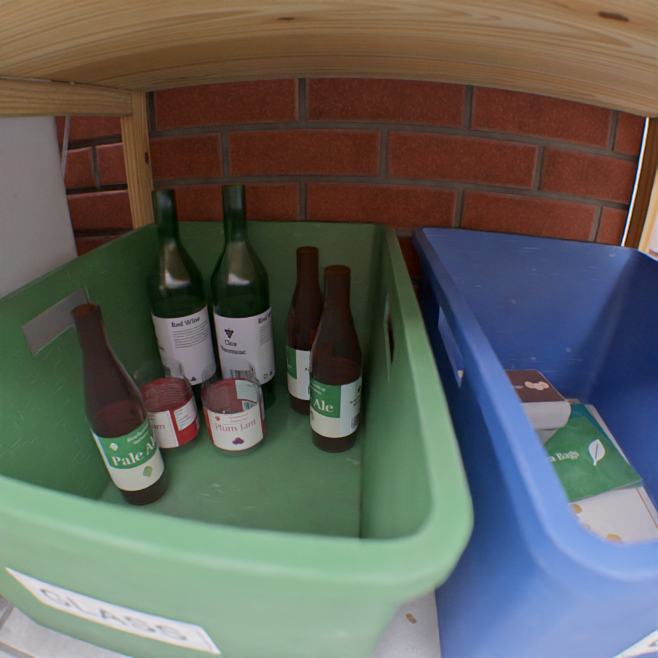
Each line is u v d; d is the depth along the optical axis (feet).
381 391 1.067
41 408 1.016
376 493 0.907
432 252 1.229
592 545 0.318
